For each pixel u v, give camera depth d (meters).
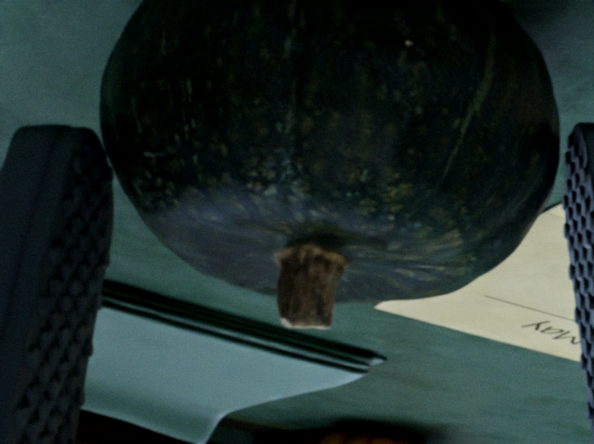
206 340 0.392
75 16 0.174
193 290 0.350
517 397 0.463
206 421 0.584
